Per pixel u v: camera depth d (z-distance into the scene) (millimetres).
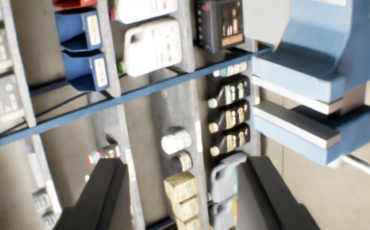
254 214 79
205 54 2311
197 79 2372
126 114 2183
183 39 1731
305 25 465
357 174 1738
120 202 83
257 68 488
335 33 428
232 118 2048
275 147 2214
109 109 1720
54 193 1580
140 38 1679
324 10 438
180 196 2006
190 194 2040
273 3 642
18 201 1975
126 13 1571
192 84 1796
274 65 458
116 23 1991
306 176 2055
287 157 2148
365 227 1772
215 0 1788
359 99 503
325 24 441
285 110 497
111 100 1602
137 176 2346
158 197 2480
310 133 440
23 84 1384
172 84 1738
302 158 2043
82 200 74
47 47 1834
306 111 515
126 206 93
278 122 482
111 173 87
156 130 2292
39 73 1850
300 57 456
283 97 2036
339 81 404
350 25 414
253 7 688
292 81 440
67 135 2027
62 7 1481
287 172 2185
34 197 1586
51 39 1833
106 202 76
